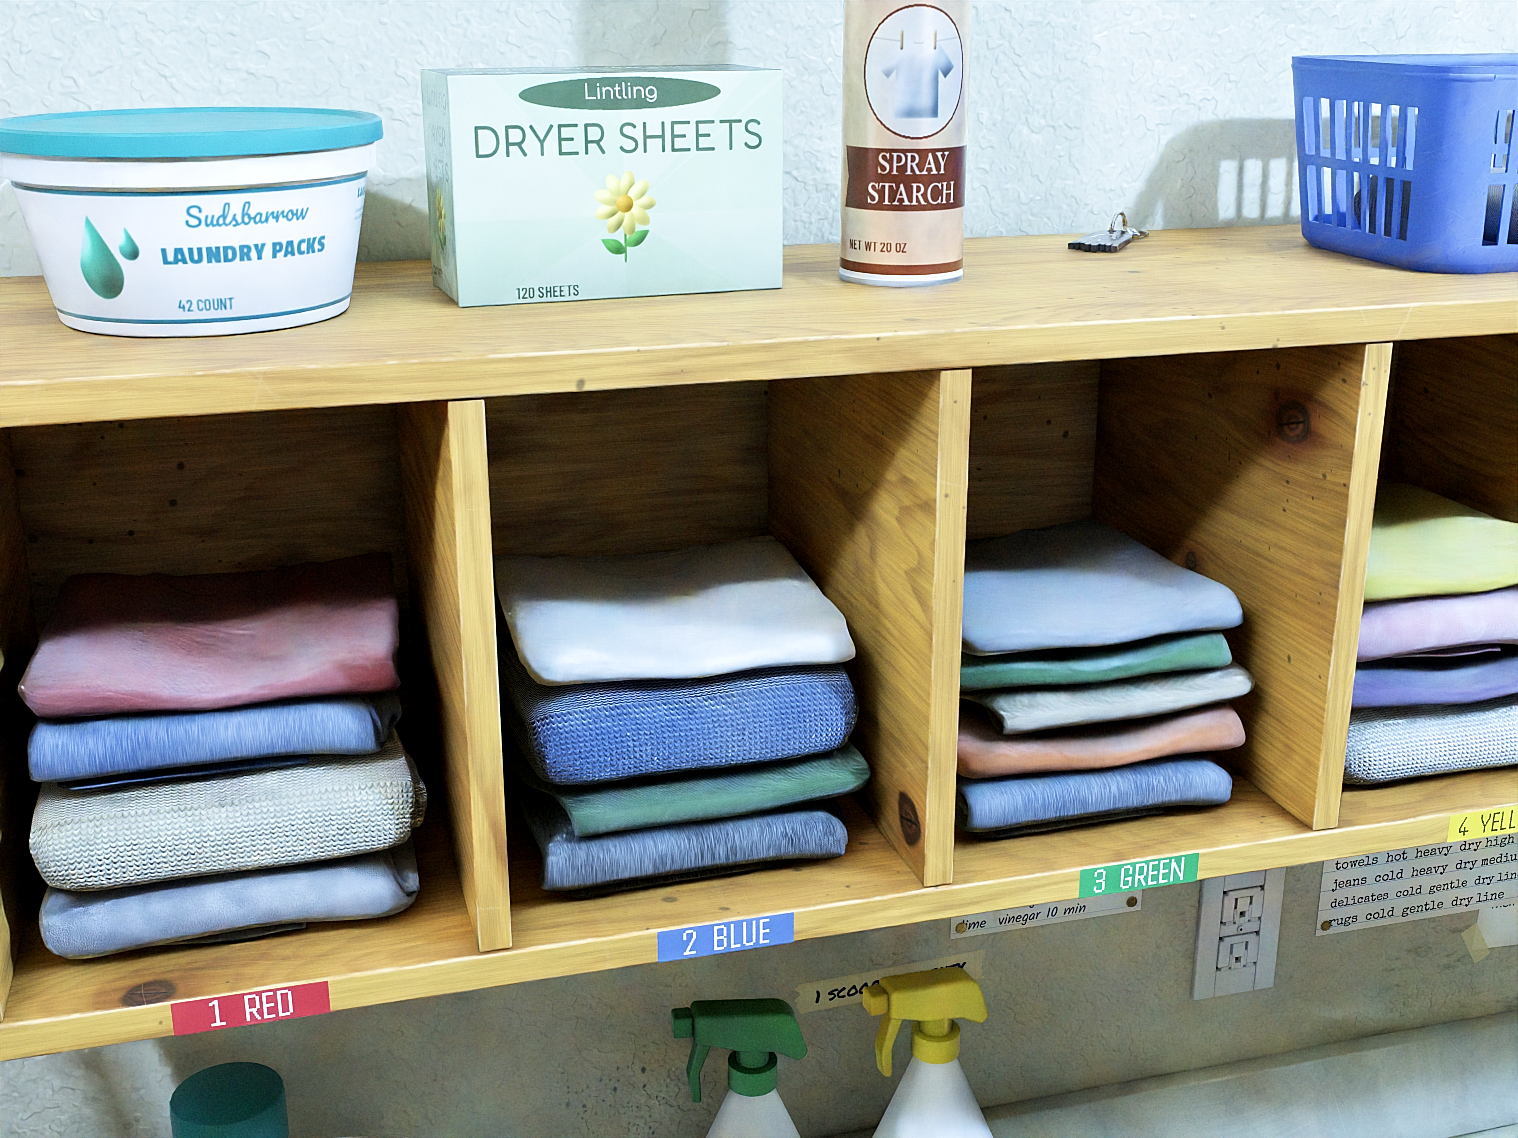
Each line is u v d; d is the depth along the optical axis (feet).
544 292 2.858
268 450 3.339
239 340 2.561
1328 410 2.988
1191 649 3.131
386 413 3.381
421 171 3.281
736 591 3.197
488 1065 3.905
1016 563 3.451
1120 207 3.705
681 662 2.859
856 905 2.915
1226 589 3.174
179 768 2.685
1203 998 4.410
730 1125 3.804
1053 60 3.564
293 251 2.593
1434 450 3.891
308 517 3.399
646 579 3.299
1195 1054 4.479
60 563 3.294
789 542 3.532
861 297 2.917
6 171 2.542
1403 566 3.269
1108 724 3.226
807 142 3.472
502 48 3.255
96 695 2.609
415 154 3.269
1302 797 3.171
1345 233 3.352
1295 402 3.081
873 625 3.080
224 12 3.104
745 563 3.353
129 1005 2.612
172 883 2.705
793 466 3.458
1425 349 3.889
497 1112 3.948
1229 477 3.314
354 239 2.733
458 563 2.550
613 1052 3.986
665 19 3.323
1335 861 4.410
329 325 2.675
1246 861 3.119
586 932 2.813
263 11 3.122
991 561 3.468
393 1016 3.801
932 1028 3.885
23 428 3.202
